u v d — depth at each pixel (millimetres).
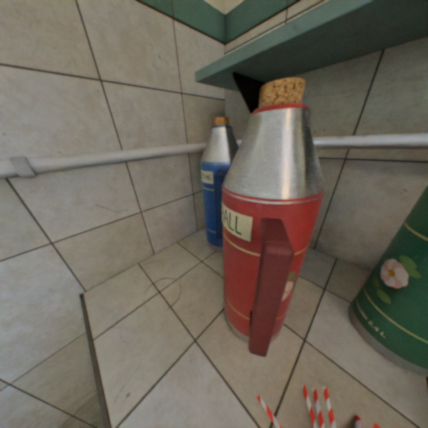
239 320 262
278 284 125
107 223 394
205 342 287
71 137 301
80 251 370
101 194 365
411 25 214
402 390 222
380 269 247
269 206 147
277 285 126
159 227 507
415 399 214
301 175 141
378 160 333
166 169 462
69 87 279
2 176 219
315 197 146
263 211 151
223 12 444
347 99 332
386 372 239
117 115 340
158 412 217
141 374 253
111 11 286
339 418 203
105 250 410
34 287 331
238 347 278
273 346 276
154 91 377
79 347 441
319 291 365
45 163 243
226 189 179
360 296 286
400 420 199
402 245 214
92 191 351
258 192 148
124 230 429
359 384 229
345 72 321
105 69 304
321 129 382
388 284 230
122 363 267
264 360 260
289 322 309
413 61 262
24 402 385
